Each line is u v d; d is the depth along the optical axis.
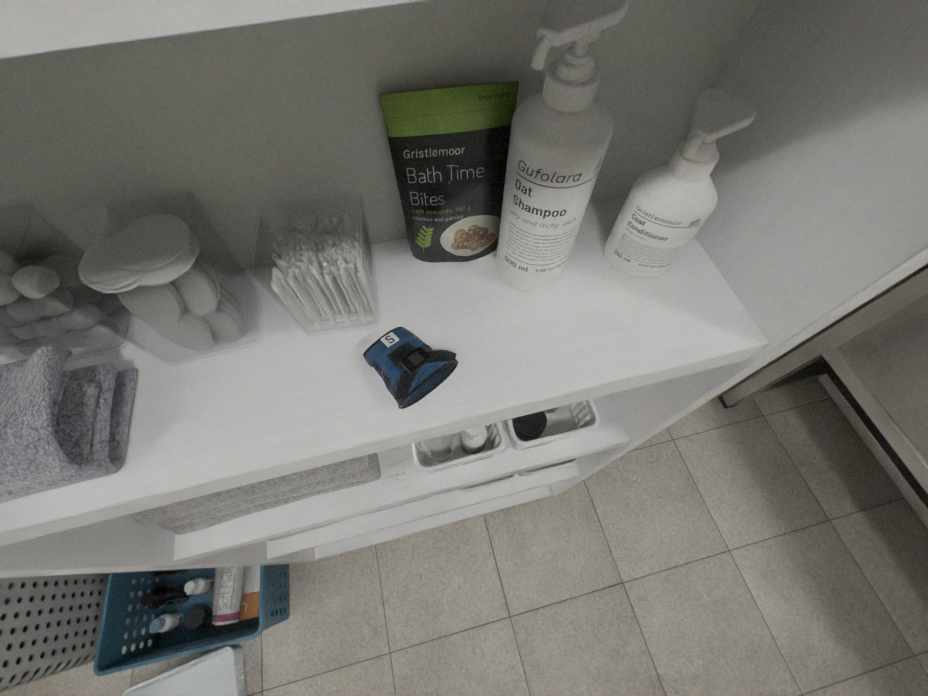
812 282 0.321
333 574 1.211
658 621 1.144
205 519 0.607
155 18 0.071
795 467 1.337
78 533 0.468
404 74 0.295
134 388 0.356
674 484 1.317
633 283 0.406
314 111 0.302
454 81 0.308
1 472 0.266
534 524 1.267
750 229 0.365
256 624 1.151
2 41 0.069
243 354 0.374
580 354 0.369
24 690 1.093
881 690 1.066
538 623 1.146
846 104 0.272
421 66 0.293
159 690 1.086
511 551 1.233
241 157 0.319
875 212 0.269
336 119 0.311
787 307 0.347
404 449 0.683
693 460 1.352
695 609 1.156
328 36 0.264
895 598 1.162
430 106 0.295
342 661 1.112
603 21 0.207
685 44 0.328
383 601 1.178
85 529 0.478
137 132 0.285
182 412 0.349
